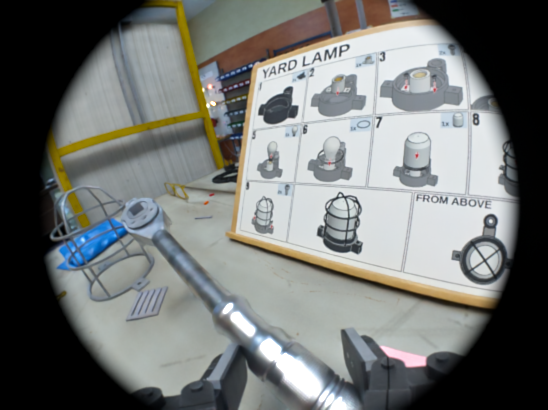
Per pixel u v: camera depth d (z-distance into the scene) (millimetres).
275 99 336
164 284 297
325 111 282
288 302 233
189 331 218
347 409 73
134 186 828
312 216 283
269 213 327
